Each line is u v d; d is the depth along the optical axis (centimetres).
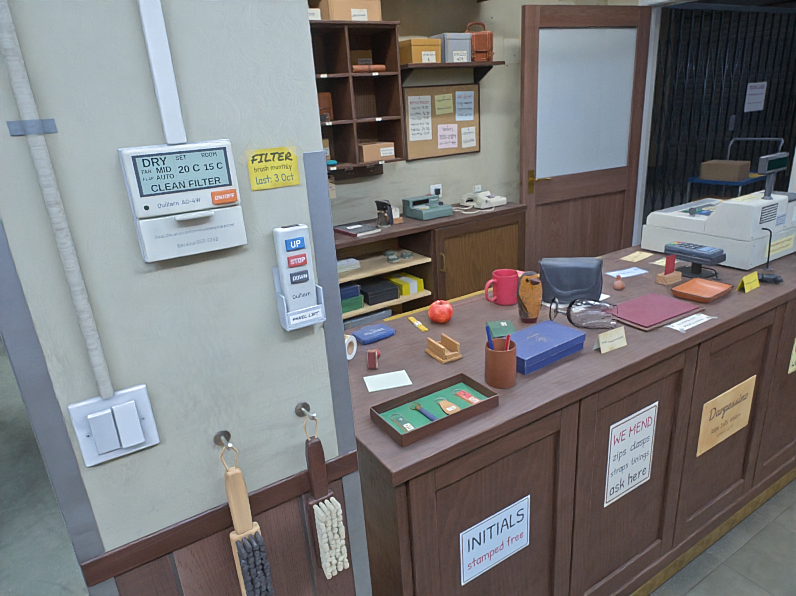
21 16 53.2
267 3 64.8
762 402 185.7
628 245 409.7
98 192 60.5
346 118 280.6
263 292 73.9
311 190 73.6
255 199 70.1
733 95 773.7
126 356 66.5
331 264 78.1
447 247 312.7
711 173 514.8
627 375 132.8
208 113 64.5
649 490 161.2
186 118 63.3
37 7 53.7
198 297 69.4
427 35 315.0
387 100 296.4
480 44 317.3
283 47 67.1
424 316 169.3
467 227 316.0
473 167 357.4
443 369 135.5
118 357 66.0
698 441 169.8
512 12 342.6
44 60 55.0
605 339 138.8
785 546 191.0
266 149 69.0
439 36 303.3
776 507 208.6
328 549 83.3
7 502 239.3
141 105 60.6
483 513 121.9
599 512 149.0
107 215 61.5
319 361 81.4
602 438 140.3
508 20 342.5
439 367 136.6
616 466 147.5
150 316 66.8
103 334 64.5
